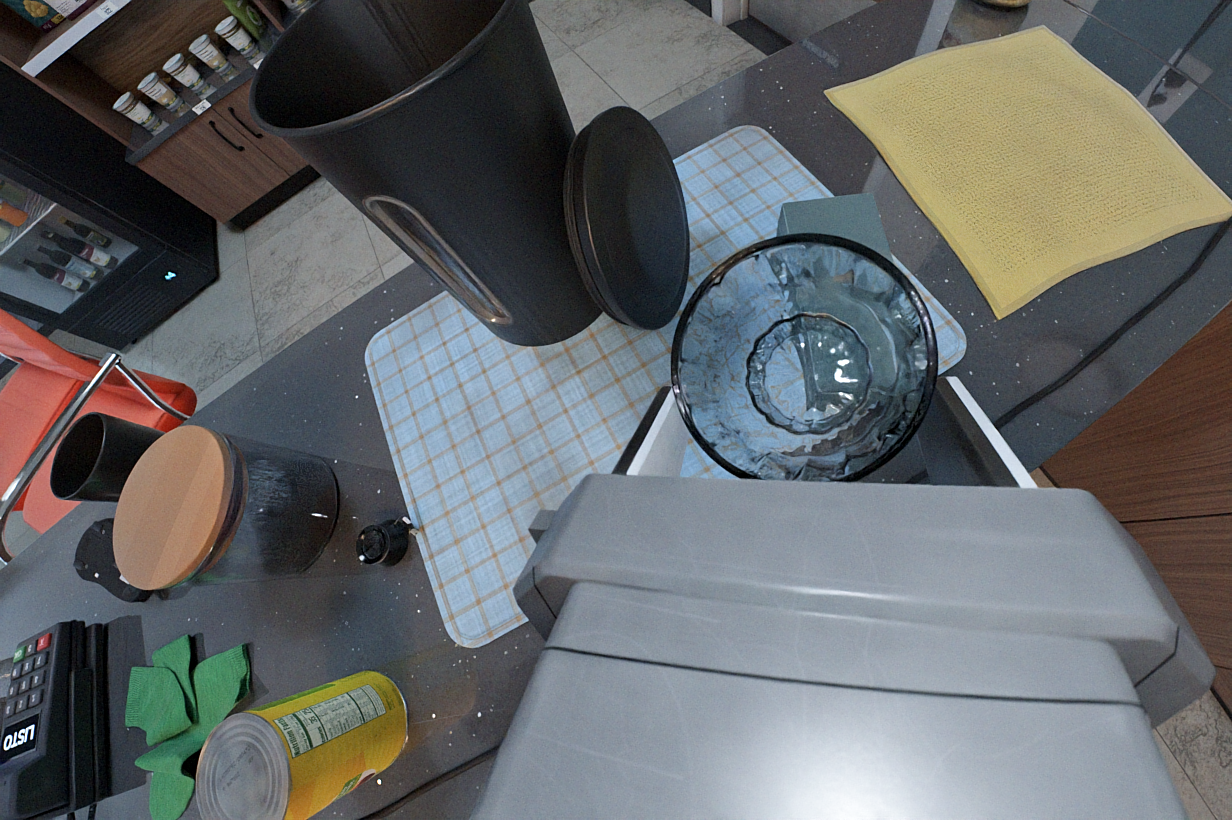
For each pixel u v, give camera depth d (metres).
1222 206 0.306
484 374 0.376
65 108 1.305
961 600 0.052
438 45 0.257
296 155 1.656
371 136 0.170
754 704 0.050
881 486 0.070
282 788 0.204
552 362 0.368
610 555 0.071
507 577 0.317
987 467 0.081
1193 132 0.335
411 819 0.277
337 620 0.332
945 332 0.317
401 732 0.290
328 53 0.225
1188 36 0.372
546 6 1.950
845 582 0.058
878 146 0.383
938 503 0.064
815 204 0.323
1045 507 0.059
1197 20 0.377
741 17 1.659
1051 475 0.871
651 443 0.114
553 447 0.343
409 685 0.307
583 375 0.359
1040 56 0.390
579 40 1.802
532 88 0.201
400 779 0.287
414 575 0.333
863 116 0.398
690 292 0.366
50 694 0.313
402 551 0.336
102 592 0.385
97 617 0.377
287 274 1.650
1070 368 0.295
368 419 0.388
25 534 1.510
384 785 0.287
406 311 0.421
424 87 0.159
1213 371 0.486
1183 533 0.633
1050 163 0.349
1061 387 0.292
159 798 0.306
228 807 0.205
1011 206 0.342
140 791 0.313
